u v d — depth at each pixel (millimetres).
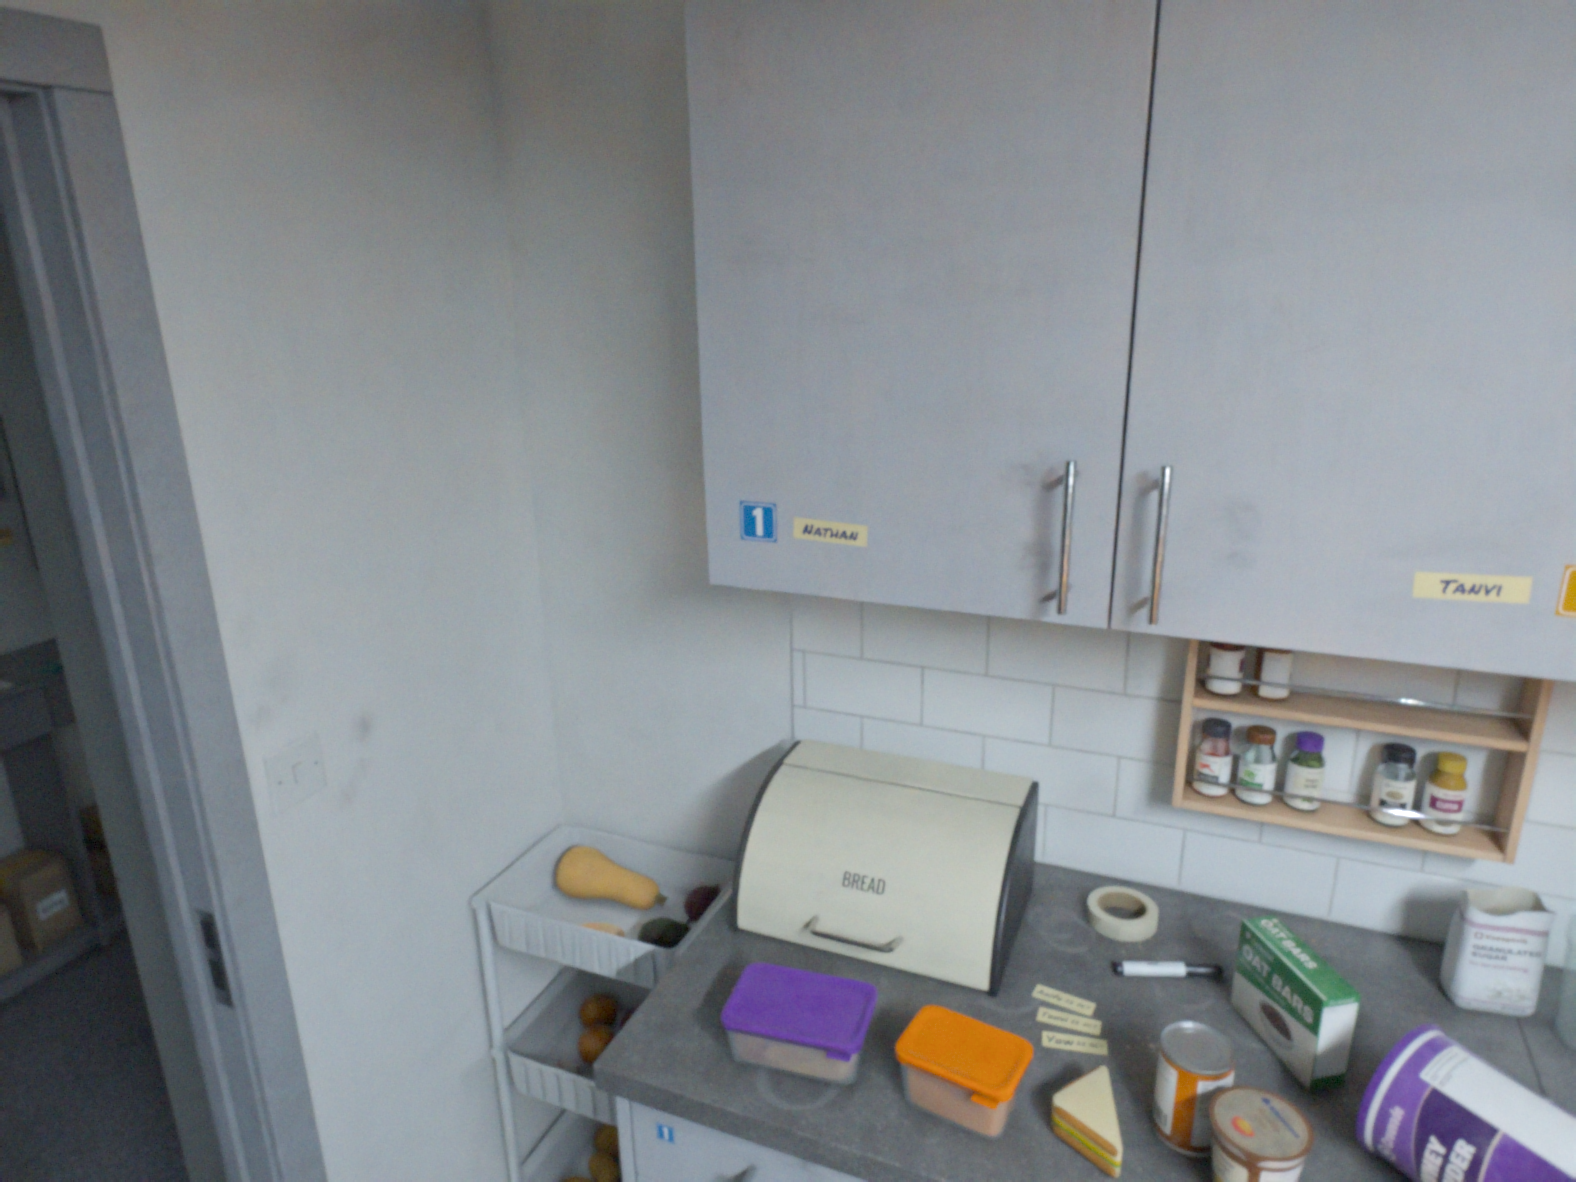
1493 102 879
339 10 1340
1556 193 880
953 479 1162
